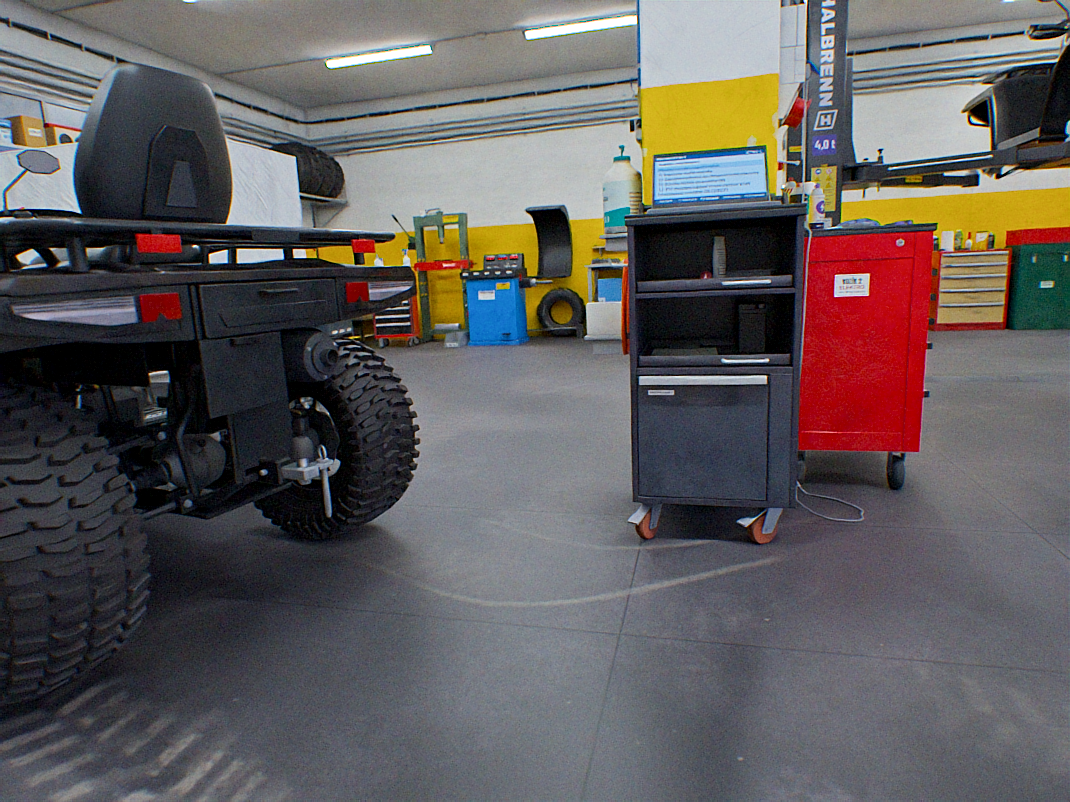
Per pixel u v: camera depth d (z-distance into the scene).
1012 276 7.040
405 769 1.182
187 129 1.637
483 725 1.288
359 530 2.327
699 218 1.865
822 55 4.203
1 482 1.196
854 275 2.311
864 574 1.818
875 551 1.955
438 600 1.796
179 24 5.956
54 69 5.574
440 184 8.830
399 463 2.177
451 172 8.760
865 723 1.237
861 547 1.987
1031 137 4.041
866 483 2.541
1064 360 5.022
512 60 7.498
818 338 2.382
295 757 1.225
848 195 7.636
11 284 1.095
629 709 1.313
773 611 1.652
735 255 2.336
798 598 1.708
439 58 7.298
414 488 2.759
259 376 1.564
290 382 2.157
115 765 1.224
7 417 1.286
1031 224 7.236
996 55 6.965
